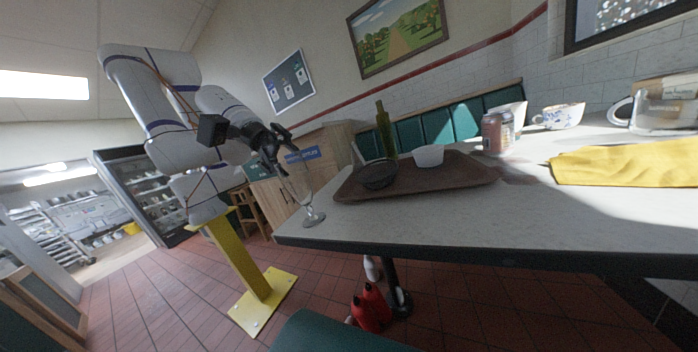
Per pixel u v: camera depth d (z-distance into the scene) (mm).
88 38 1296
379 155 1239
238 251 912
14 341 785
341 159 1045
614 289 515
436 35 905
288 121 1636
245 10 1345
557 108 427
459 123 940
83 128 2287
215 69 1784
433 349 552
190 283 1427
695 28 285
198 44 1742
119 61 453
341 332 370
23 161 1846
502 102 825
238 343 788
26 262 1472
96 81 1746
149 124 381
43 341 852
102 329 1178
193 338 886
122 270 2270
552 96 637
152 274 1840
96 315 1381
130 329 1094
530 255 158
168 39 1593
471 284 710
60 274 1801
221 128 307
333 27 1121
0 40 1075
